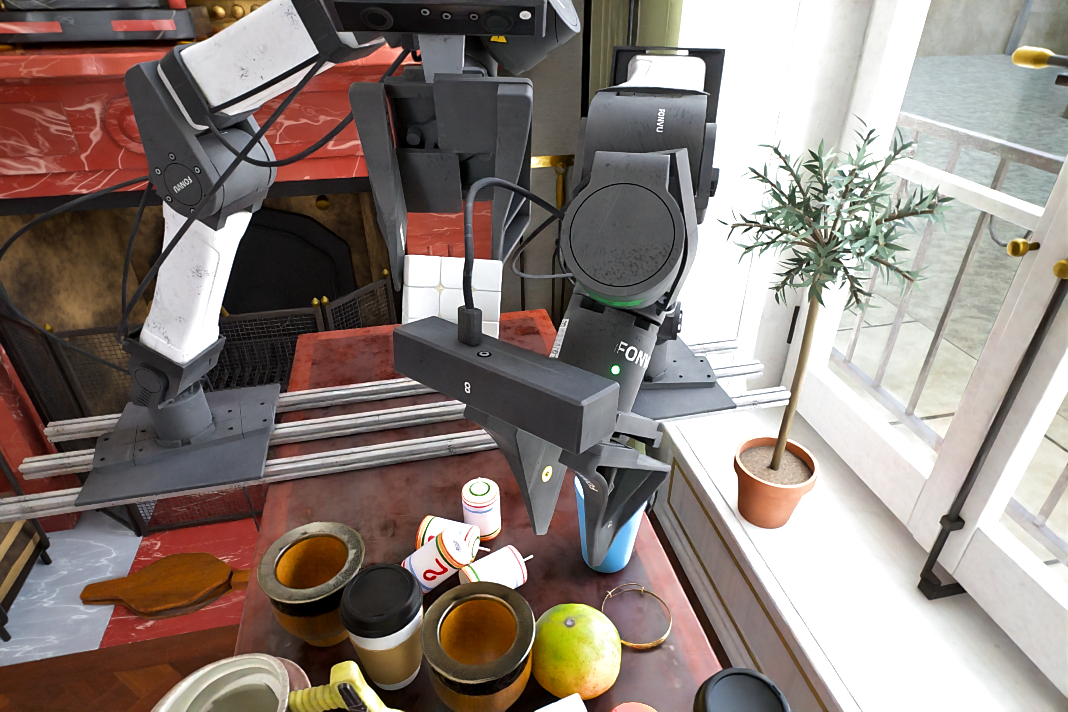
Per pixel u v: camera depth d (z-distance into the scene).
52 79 1.150
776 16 1.158
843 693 1.018
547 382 0.279
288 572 0.581
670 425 1.604
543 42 0.441
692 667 0.568
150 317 0.673
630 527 0.616
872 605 1.152
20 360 1.499
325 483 0.768
